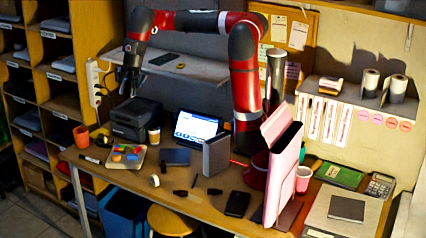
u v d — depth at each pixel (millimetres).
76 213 2753
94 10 2069
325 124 1725
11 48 2532
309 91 1727
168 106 2412
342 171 1957
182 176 1927
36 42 2250
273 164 1468
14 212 2744
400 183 1899
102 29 2161
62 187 2733
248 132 1543
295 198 1792
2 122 2711
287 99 2019
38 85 2345
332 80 1709
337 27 1751
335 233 1567
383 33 1662
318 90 1738
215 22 1569
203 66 2040
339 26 1745
